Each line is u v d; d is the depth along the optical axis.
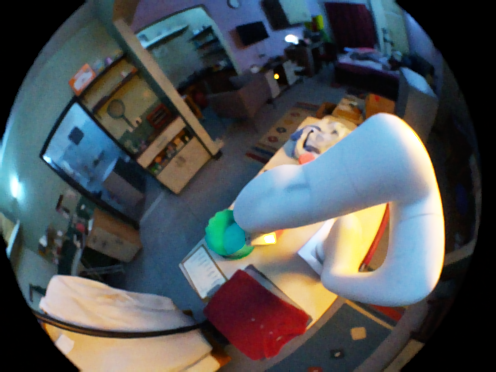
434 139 0.785
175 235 1.791
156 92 1.490
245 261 0.593
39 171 0.658
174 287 1.397
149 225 2.107
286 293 0.460
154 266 1.655
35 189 0.631
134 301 0.420
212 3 1.074
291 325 0.328
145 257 1.798
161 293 1.401
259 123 2.317
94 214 1.423
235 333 0.368
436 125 0.693
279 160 0.801
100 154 2.894
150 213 2.249
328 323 0.717
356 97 1.154
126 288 1.618
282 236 0.591
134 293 0.460
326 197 0.139
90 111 1.037
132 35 0.681
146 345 0.261
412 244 0.067
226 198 1.780
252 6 1.396
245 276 0.468
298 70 2.440
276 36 2.103
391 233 0.106
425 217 0.063
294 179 0.160
